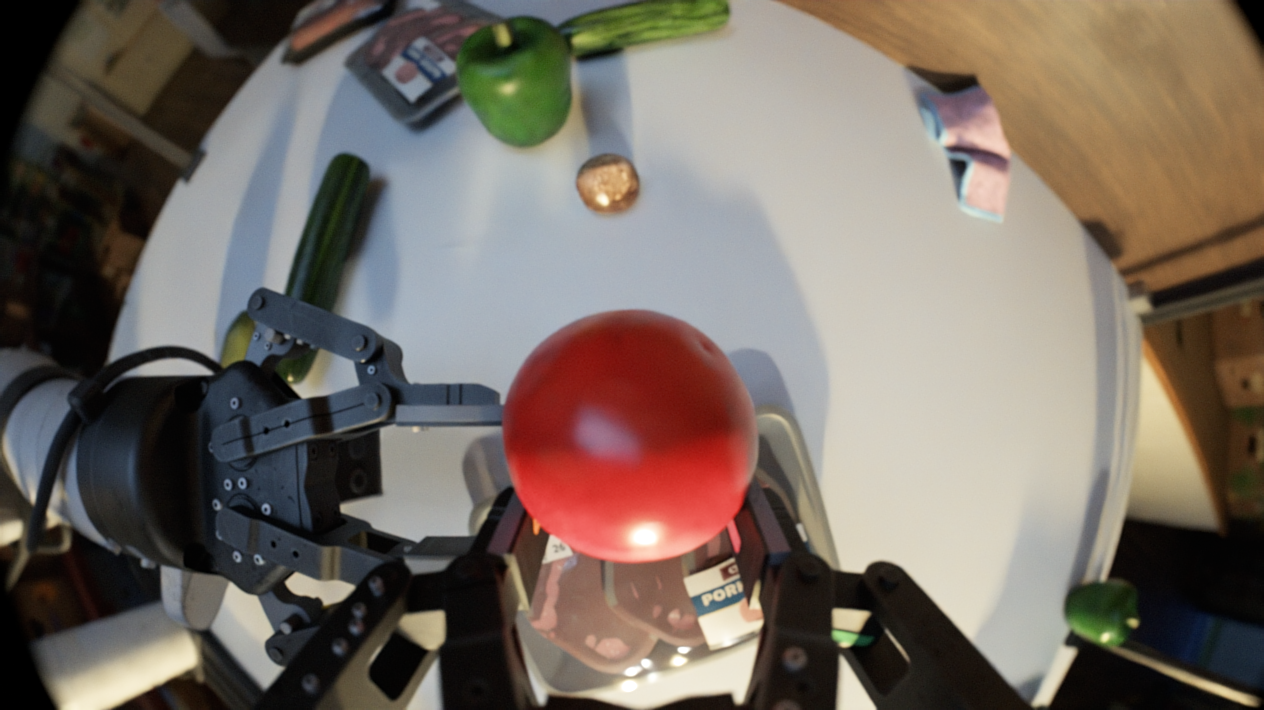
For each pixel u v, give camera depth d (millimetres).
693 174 273
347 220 224
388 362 98
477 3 299
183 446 60
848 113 295
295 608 74
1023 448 261
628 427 70
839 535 243
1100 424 273
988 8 185
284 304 83
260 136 264
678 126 279
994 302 278
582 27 246
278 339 84
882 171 287
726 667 226
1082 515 257
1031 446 262
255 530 66
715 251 265
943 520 248
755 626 199
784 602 61
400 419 93
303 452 82
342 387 236
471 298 251
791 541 84
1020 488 256
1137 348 298
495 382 245
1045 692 223
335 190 208
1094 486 262
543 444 73
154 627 117
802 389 255
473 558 68
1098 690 937
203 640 164
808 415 253
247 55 906
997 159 279
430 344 245
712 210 270
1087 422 272
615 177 235
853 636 63
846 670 228
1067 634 234
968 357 268
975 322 273
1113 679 946
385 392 92
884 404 258
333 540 81
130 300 221
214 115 1137
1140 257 260
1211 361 413
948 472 254
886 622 55
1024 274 287
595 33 253
